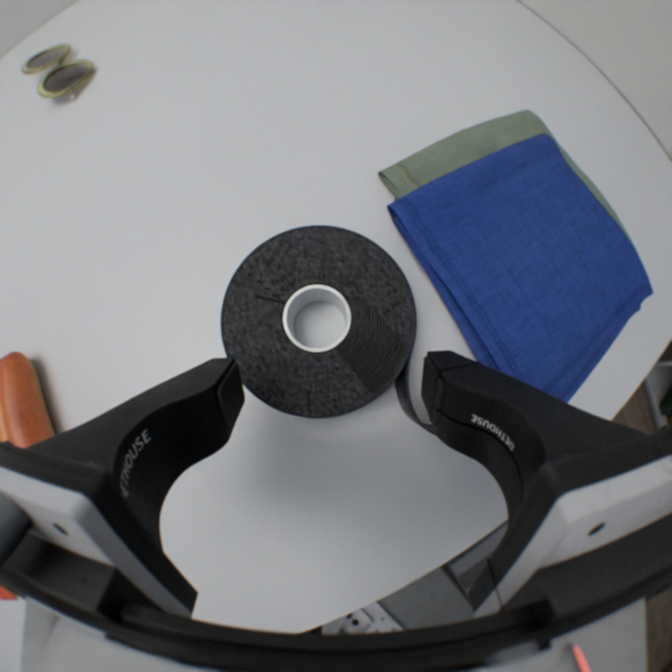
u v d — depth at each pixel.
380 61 0.179
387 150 0.168
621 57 0.163
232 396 0.094
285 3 0.190
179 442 0.076
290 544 0.141
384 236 0.161
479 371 0.084
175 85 0.174
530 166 0.154
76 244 0.158
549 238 0.150
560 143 0.175
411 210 0.146
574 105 0.183
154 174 0.164
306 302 0.152
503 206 0.151
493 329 0.145
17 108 0.176
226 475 0.144
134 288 0.155
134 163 0.165
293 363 0.127
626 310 0.151
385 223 0.162
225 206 0.161
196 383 0.083
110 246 0.158
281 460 0.146
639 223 0.170
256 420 0.148
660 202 0.175
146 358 0.150
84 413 0.145
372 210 0.163
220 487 0.144
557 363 0.144
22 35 0.192
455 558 0.822
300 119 0.170
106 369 0.149
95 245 0.158
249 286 0.130
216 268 0.157
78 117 0.172
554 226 0.151
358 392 0.126
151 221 0.160
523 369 0.144
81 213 0.160
